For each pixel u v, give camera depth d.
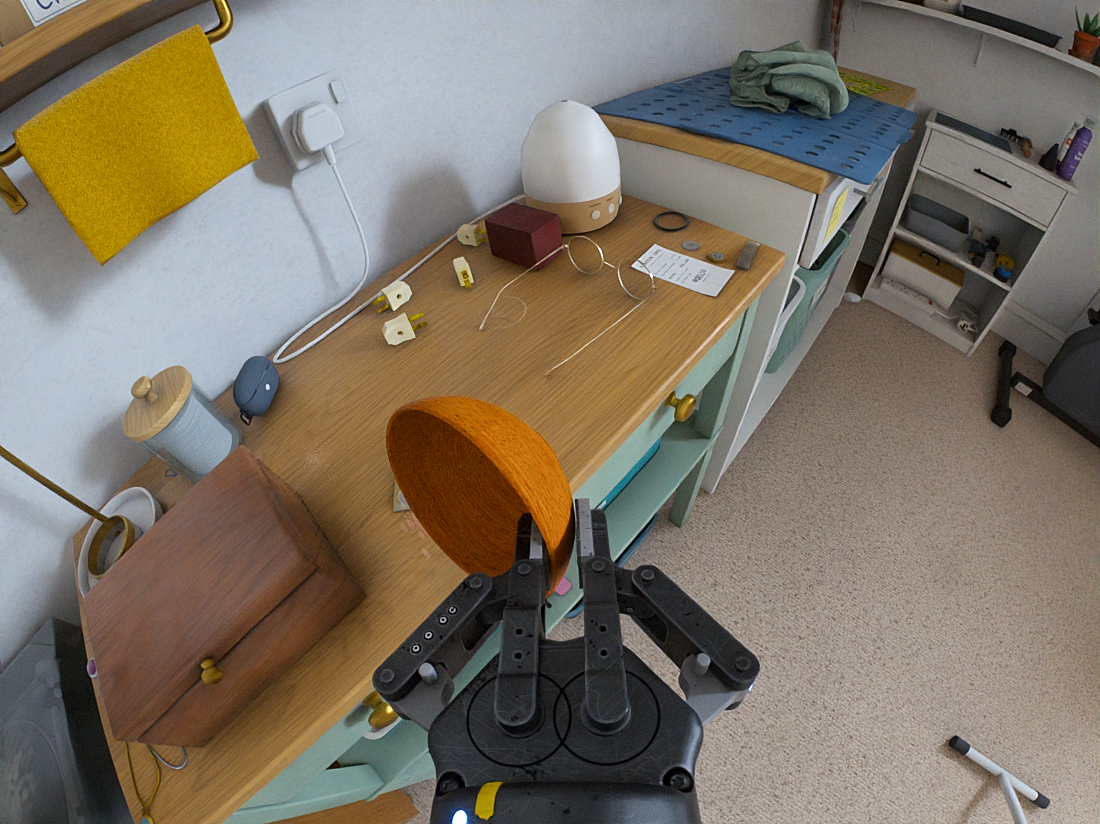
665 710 0.112
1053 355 1.167
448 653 0.141
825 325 1.454
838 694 0.779
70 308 0.282
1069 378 0.920
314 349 0.455
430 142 0.507
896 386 1.256
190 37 0.199
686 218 0.522
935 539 0.941
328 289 0.520
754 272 0.450
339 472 0.350
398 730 0.513
